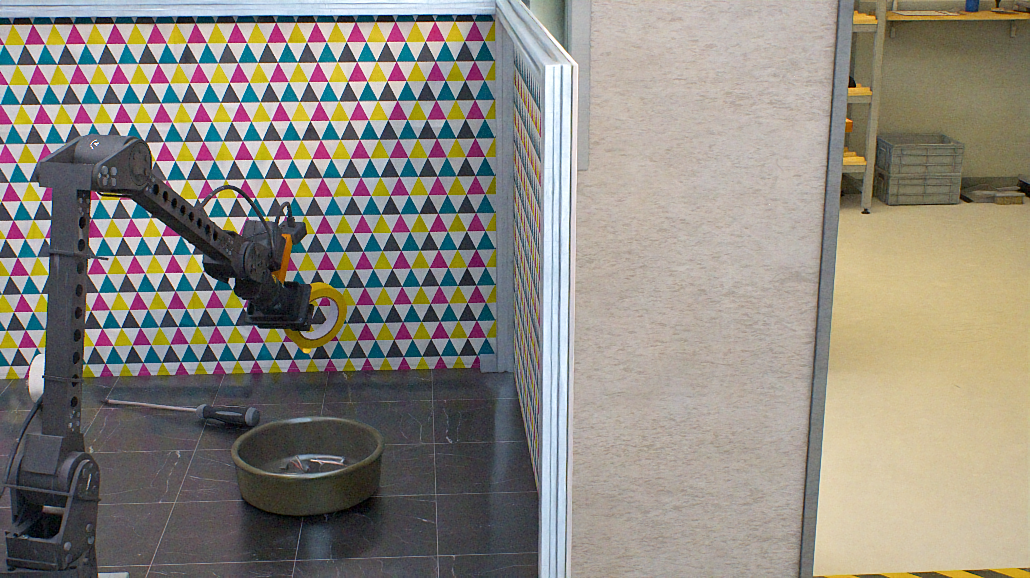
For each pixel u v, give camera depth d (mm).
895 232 6709
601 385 2912
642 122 2751
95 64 2260
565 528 1564
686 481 2996
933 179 7236
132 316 2391
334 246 2380
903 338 5153
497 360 2432
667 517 3018
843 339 5142
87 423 2210
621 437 2952
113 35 2248
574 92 1417
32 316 2379
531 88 1927
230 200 2343
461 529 1849
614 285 2848
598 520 3006
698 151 2779
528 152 2004
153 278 2374
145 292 2380
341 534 1835
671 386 2926
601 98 2730
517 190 2250
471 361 2460
